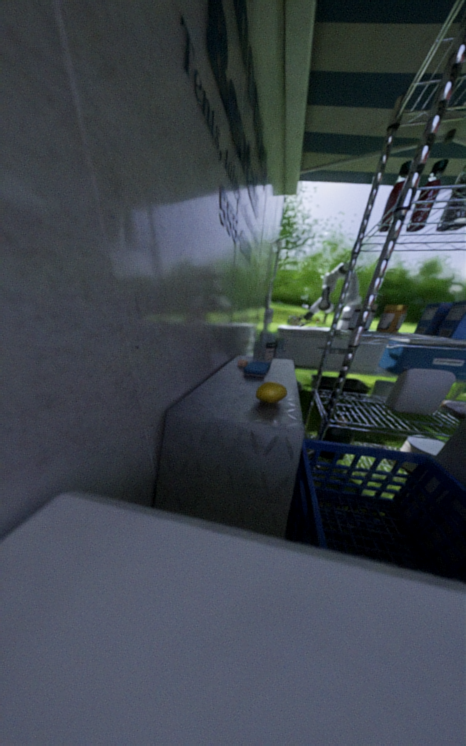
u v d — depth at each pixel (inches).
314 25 29.45
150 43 8.61
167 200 11.39
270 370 27.59
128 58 7.79
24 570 5.16
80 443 8.68
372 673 3.88
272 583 5.12
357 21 28.96
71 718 3.32
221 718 3.38
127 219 9.02
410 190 16.15
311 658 4.02
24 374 6.32
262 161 30.40
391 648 4.18
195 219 14.70
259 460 13.72
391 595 5.00
